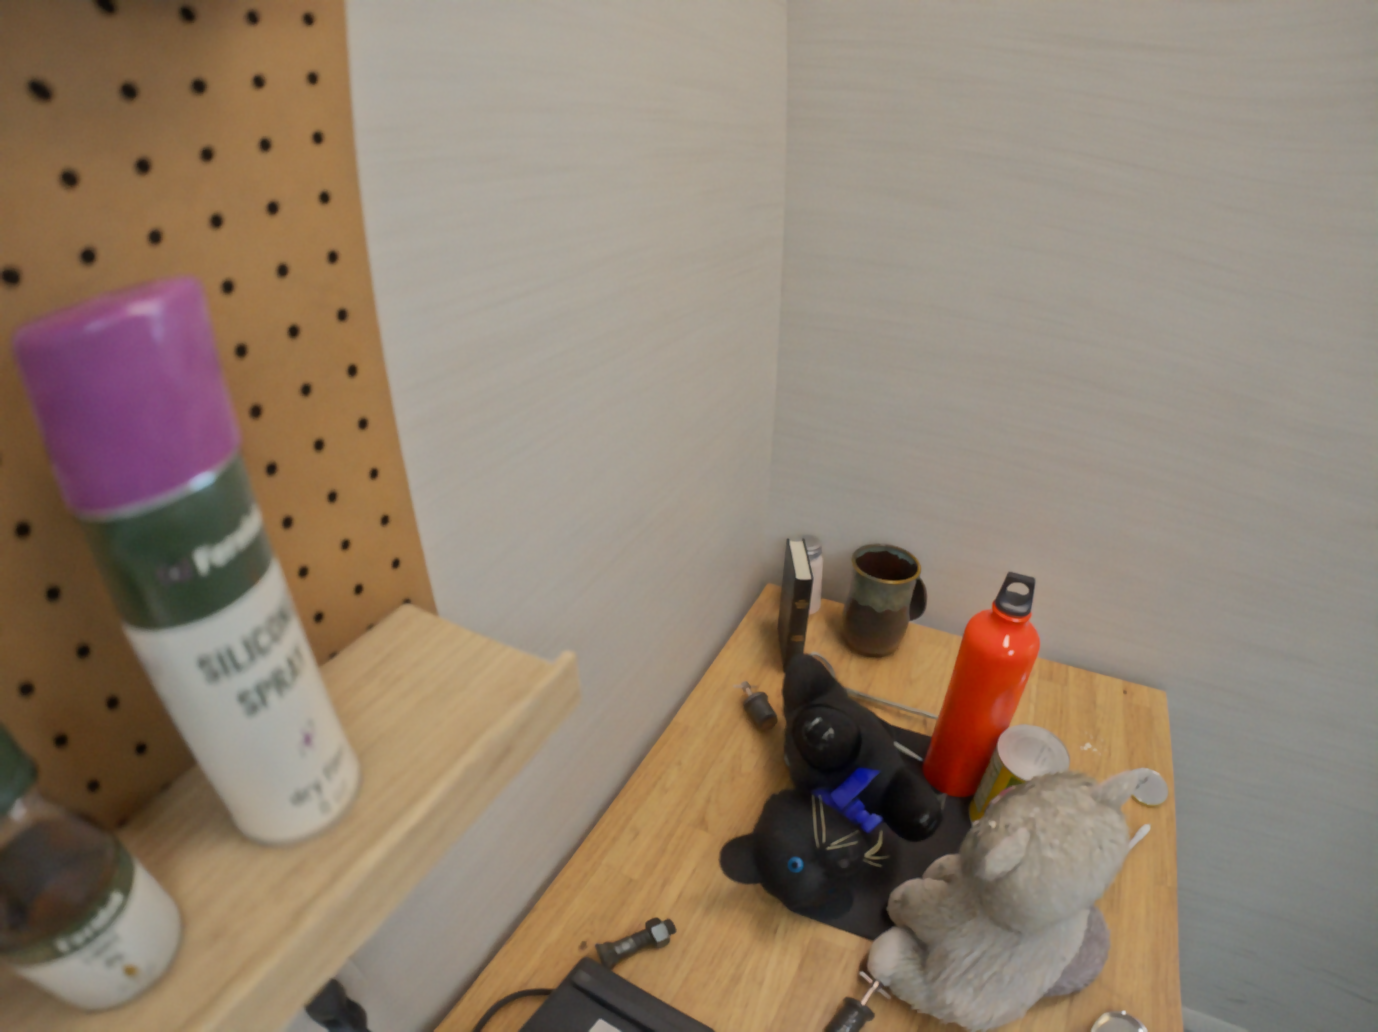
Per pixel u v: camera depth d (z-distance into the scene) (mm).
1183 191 527
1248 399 582
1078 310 651
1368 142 428
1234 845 811
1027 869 367
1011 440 759
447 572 403
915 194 681
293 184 226
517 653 312
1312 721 673
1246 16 429
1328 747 673
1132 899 520
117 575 152
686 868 608
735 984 504
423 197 312
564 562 520
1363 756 652
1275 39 427
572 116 392
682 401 638
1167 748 680
